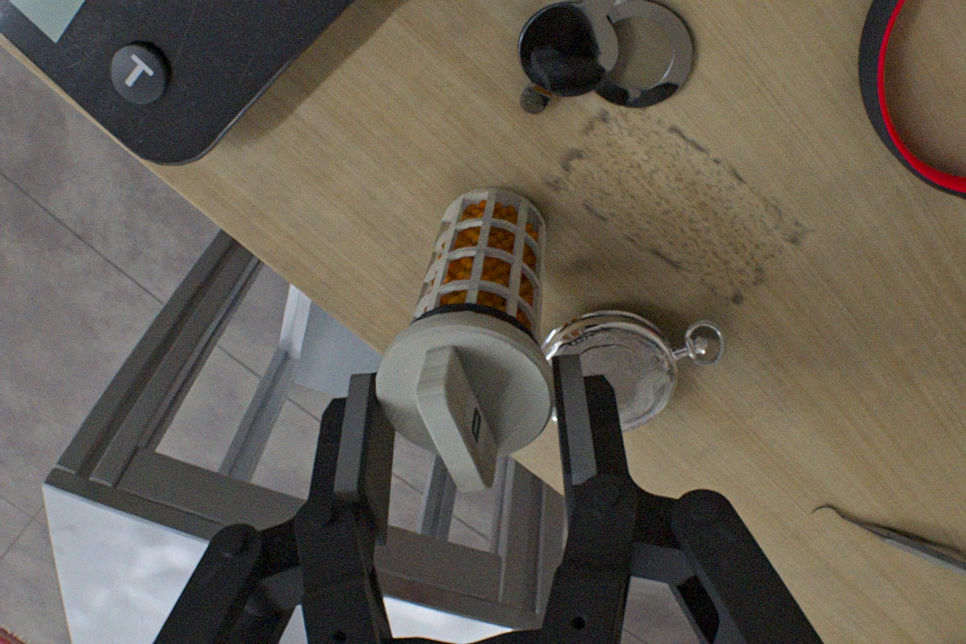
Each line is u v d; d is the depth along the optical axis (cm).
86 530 42.5
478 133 21.9
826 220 22.4
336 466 16.9
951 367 25.1
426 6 19.8
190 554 42.4
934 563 30.4
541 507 52.1
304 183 23.3
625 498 14.8
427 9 19.8
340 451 16.7
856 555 31.5
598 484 15.2
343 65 21.0
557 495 53.0
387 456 18.5
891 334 24.6
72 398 151.1
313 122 22.1
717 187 22.2
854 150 20.9
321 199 23.6
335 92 21.5
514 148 22.1
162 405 48.5
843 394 26.3
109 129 20.7
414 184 23.0
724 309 24.6
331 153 22.6
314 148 22.6
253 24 18.6
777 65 19.8
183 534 41.4
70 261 129.9
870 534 30.6
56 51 19.3
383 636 14.1
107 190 120.5
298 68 21.1
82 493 41.0
